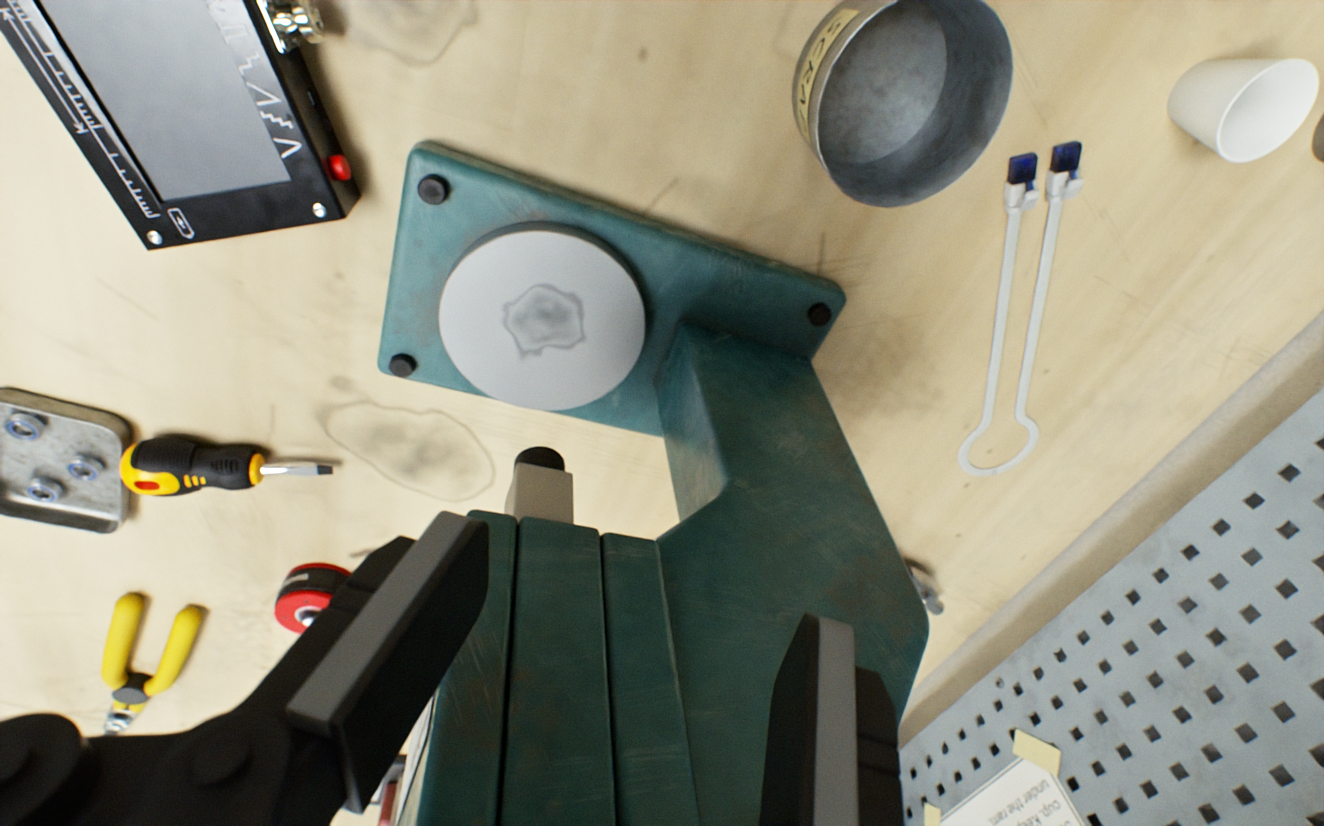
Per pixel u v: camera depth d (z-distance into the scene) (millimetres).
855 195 283
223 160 261
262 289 323
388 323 320
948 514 500
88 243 300
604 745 136
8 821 59
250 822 62
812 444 286
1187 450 480
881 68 292
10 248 297
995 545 533
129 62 237
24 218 290
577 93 286
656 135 301
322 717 72
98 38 232
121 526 390
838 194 330
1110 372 429
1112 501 515
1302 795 361
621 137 300
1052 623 520
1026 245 361
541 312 313
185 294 320
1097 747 468
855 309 374
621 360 336
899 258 357
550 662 147
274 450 385
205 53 238
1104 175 341
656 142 303
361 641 80
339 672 76
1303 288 405
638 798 131
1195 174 347
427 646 91
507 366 329
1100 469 489
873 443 443
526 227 291
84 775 65
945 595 569
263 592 460
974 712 570
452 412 384
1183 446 483
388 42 266
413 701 92
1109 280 383
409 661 86
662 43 278
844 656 90
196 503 402
